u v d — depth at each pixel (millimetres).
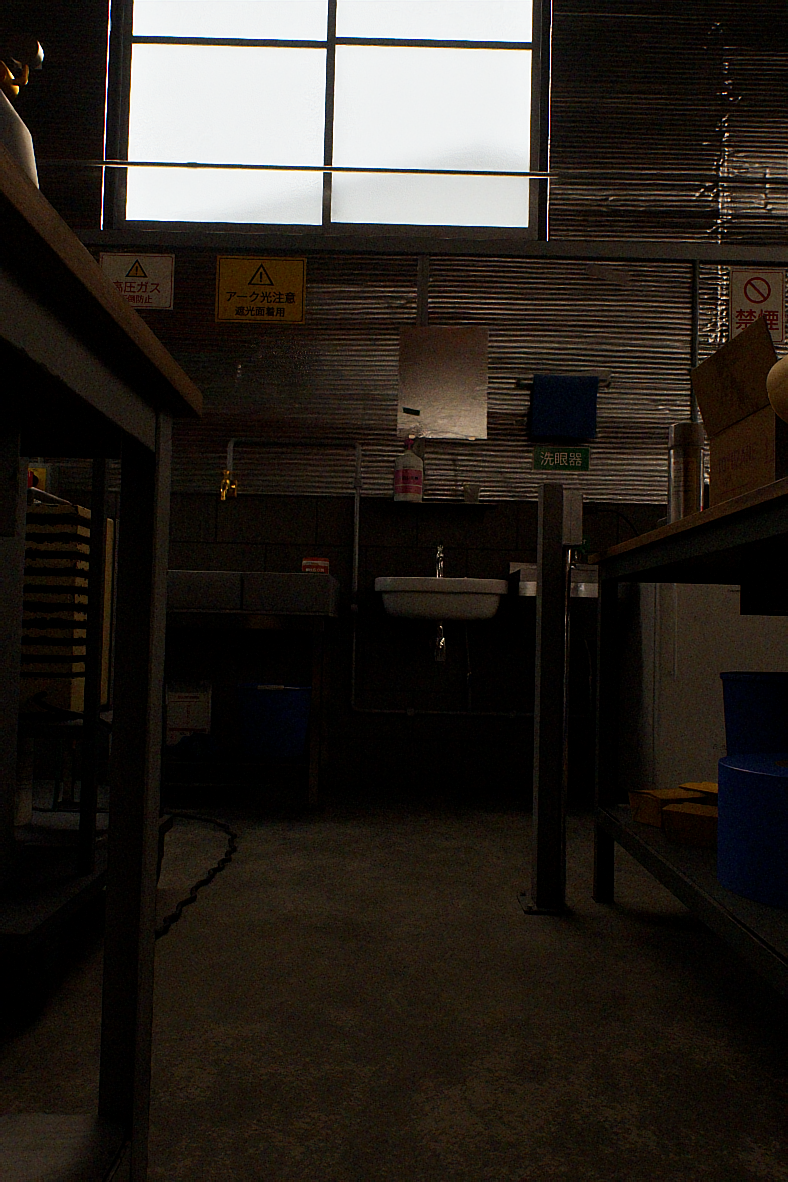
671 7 4249
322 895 2388
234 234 4164
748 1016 1679
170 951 1946
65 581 1972
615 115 4227
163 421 817
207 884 2466
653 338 4187
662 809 1997
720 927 1495
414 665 4120
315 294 4183
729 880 1605
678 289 4197
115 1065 824
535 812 2344
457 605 3745
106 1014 826
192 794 3807
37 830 2253
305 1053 1490
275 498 4145
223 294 4176
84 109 4209
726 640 3492
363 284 4187
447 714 4083
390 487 4151
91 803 1872
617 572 2243
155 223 4284
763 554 2045
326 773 4011
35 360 538
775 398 1410
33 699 1924
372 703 4112
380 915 2230
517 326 4184
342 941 2035
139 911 829
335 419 4161
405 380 4165
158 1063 1443
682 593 3498
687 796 2153
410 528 4145
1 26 4221
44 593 1971
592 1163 1196
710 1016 1675
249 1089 1368
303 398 4164
